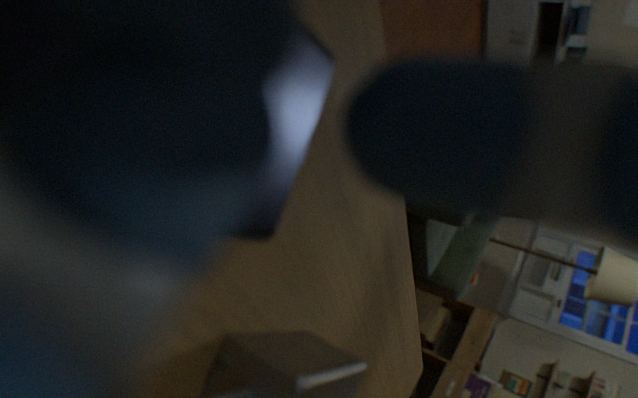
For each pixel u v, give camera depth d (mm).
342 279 171
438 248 2042
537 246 3472
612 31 2786
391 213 197
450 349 3109
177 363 100
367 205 169
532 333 3014
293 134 95
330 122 126
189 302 98
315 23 105
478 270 3508
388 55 1848
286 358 110
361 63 131
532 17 2636
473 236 2259
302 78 91
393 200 193
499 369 2904
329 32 111
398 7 1790
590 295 2233
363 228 173
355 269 180
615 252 2222
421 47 2134
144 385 93
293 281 137
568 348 2857
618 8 2634
